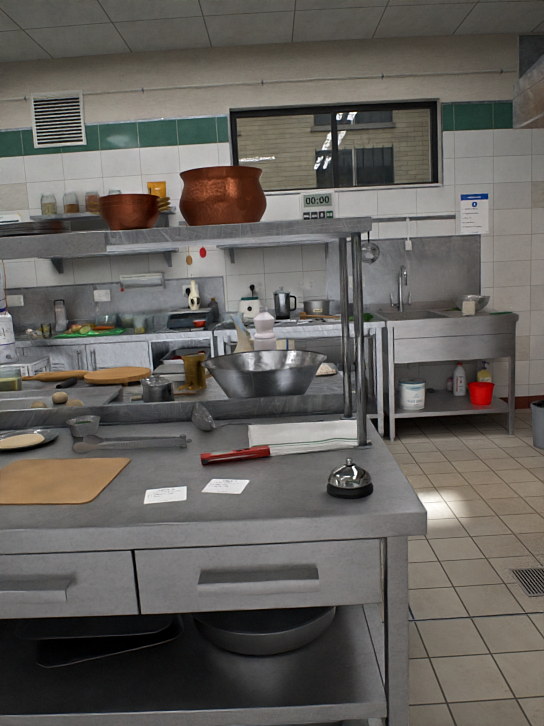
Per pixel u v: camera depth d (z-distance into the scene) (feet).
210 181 4.063
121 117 14.279
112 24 12.345
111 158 14.424
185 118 14.251
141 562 3.197
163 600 3.235
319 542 3.175
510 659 5.877
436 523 9.068
